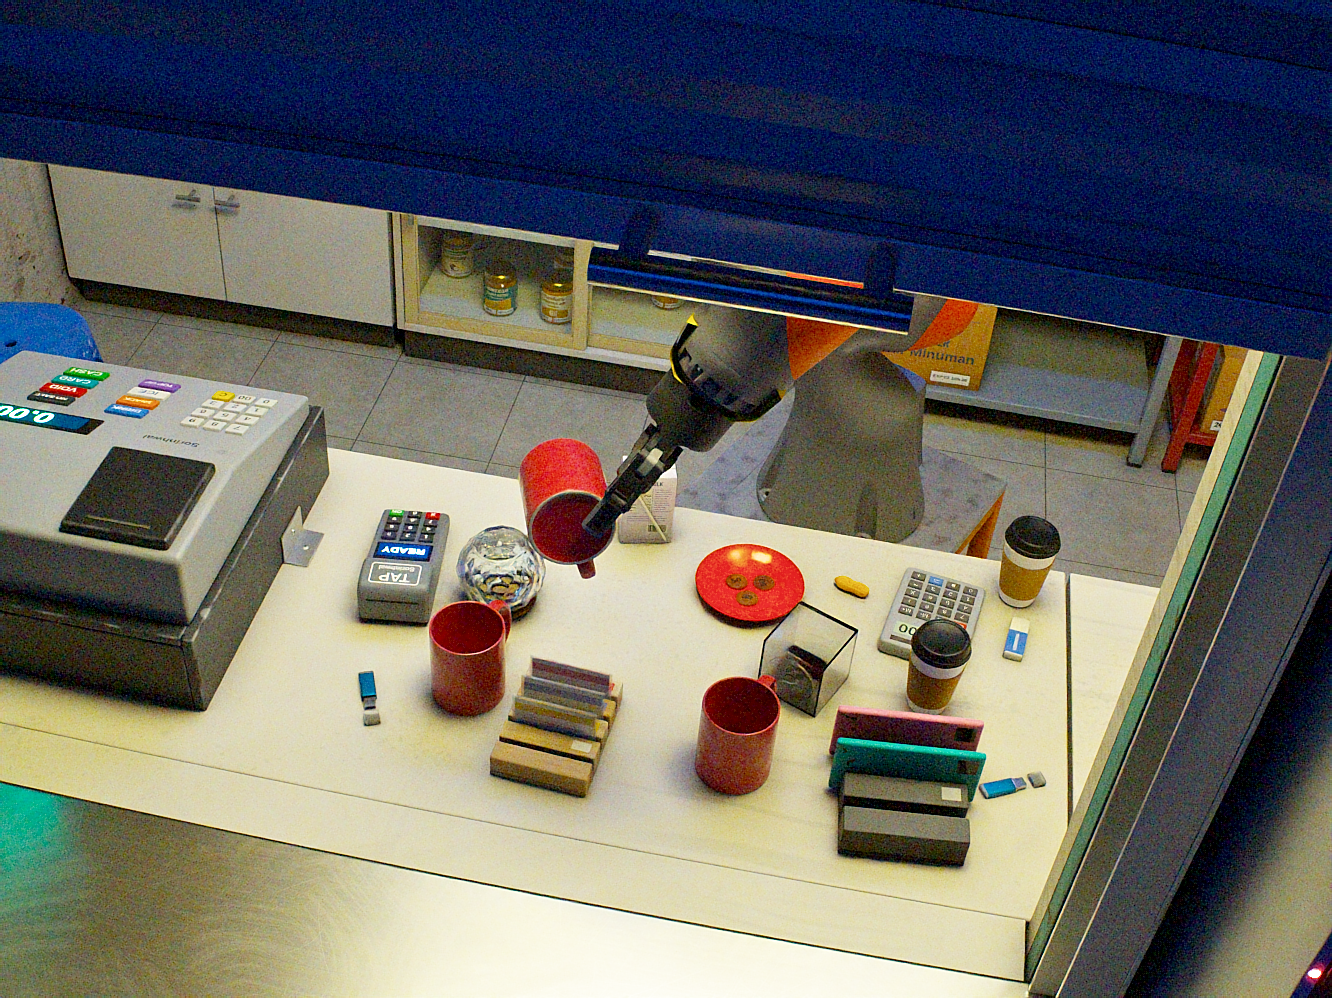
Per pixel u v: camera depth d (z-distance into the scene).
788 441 2.181
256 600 1.789
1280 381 1.013
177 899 1.504
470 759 1.665
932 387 3.541
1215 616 1.152
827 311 0.865
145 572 1.585
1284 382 1.013
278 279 3.573
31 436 1.690
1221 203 0.872
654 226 0.913
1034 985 1.489
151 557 1.571
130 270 3.626
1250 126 0.834
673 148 0.905
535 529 1.433
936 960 1.520
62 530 1.584
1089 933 1.294
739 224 0.909
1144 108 0.838
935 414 3.659
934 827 1.593
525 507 1.450
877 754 1.622
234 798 1.601
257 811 1.592
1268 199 0.865
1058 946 1.442
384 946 1.486
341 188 0.938
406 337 3.637
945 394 3.533
